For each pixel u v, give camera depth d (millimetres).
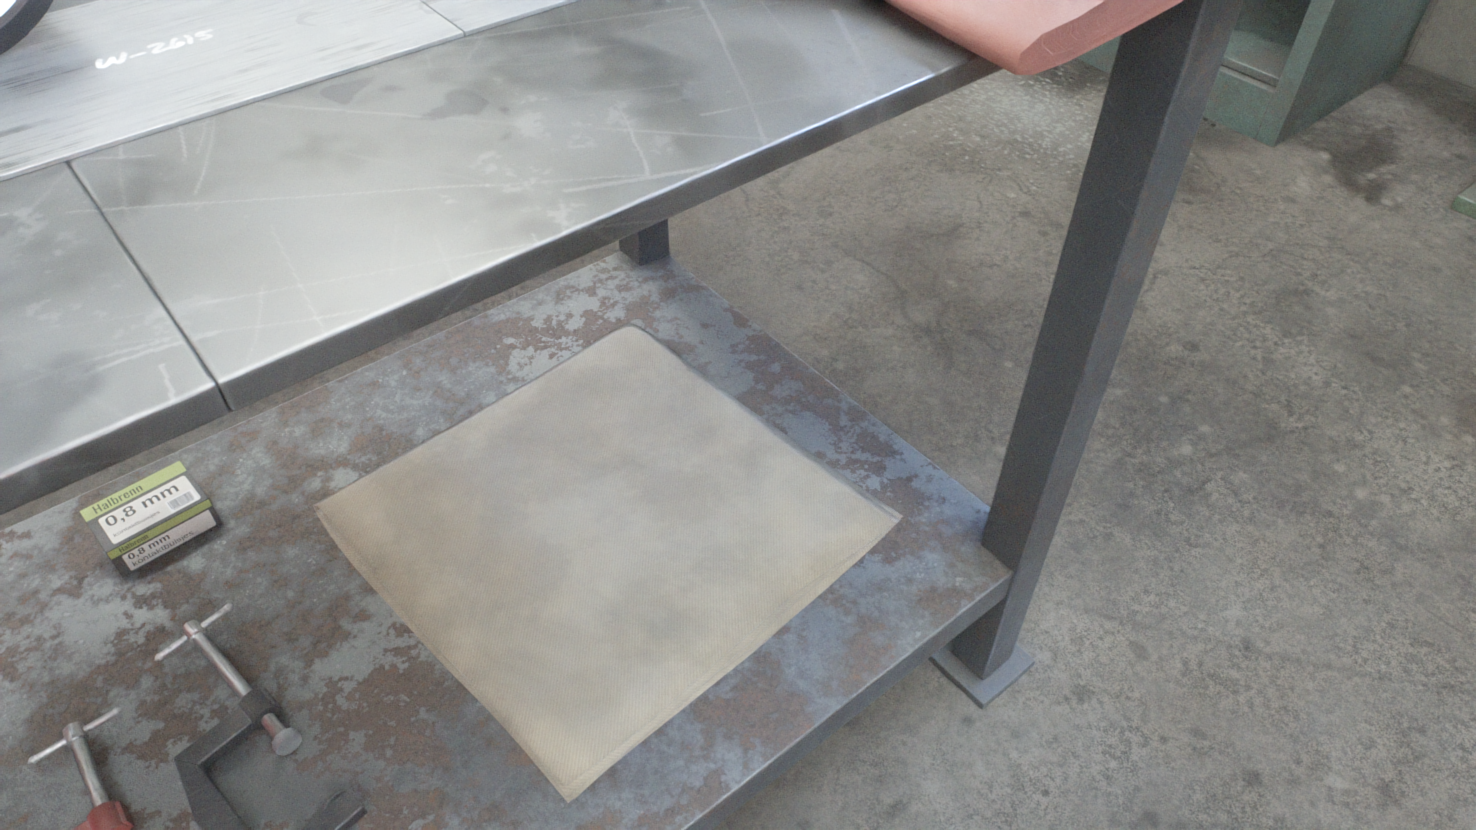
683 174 350
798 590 1006
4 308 297
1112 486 1395
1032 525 976
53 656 953
